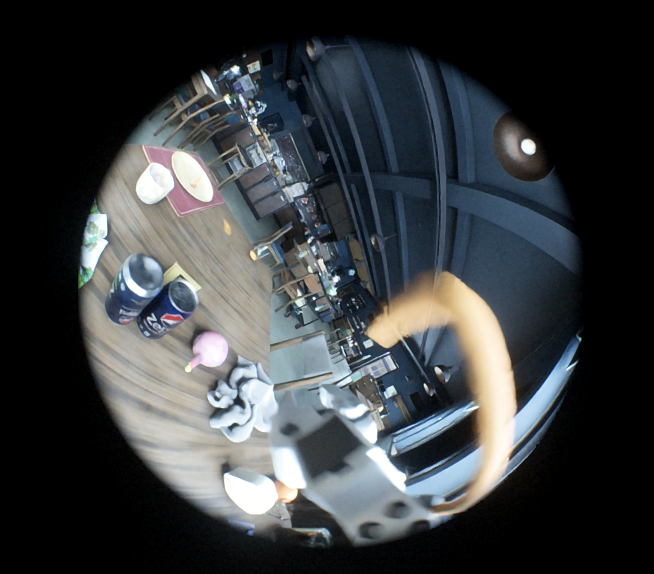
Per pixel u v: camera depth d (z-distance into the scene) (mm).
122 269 92
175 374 189
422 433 1988
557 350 483
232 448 204
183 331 247
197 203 410
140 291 109
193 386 212
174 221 298
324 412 101
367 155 3093
